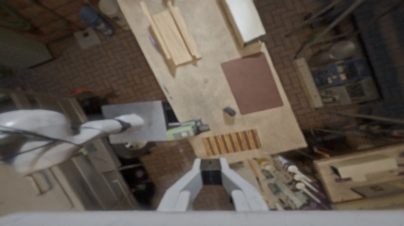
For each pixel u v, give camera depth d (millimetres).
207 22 481
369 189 565
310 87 1218
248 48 481
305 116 1331
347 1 1161
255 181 739
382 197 573
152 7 491
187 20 486
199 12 479
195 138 548
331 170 595
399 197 552
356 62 1030
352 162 556
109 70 1444
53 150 257
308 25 1213
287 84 1300
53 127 262
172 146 1499
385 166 525
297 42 1241
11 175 523
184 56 489
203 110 528
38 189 556
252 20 396
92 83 1478
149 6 491
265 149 528
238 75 494
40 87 1542
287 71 1284
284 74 1289
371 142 1307
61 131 276
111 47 1403
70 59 1462
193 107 530
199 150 554
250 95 501
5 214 472
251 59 482
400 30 1156
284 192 629
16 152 220
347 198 607
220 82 507
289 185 577
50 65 1492
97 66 1446
